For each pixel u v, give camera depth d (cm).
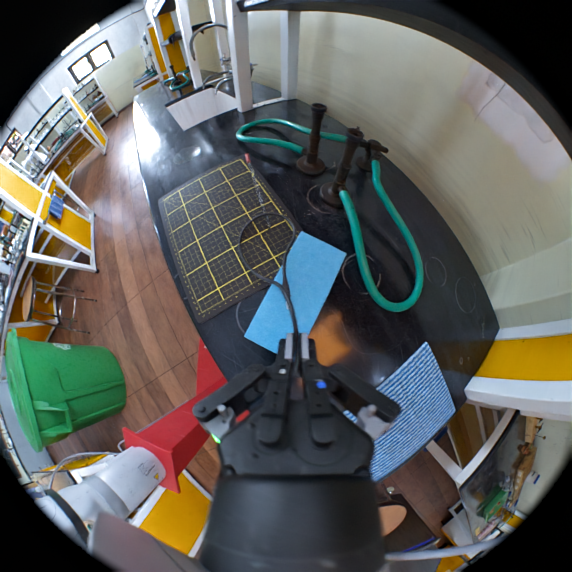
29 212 34.2
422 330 27.4
